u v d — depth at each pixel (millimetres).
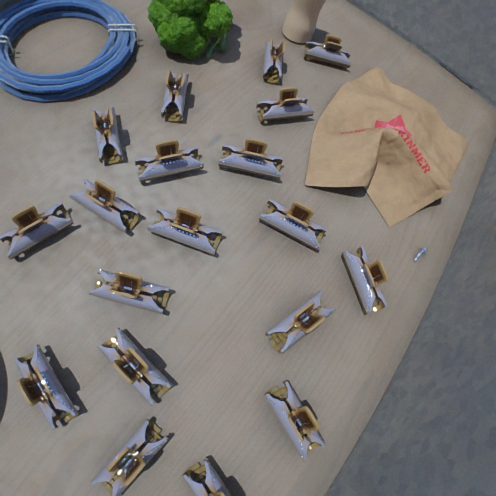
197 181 478
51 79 462
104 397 360
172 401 374
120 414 357
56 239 412
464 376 306
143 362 337
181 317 410
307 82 591
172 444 357
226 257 447
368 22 706
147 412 364
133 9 584
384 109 565
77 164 453
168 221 450
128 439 334
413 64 681
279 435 381
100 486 326
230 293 432
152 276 420
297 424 361
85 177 449
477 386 280
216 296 427
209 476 328
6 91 473
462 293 412
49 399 347
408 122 564
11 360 352
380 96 576
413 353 425
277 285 447
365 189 526
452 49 665
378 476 310
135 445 324
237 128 524
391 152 513
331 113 564
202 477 347
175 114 507
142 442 327
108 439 345
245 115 536
